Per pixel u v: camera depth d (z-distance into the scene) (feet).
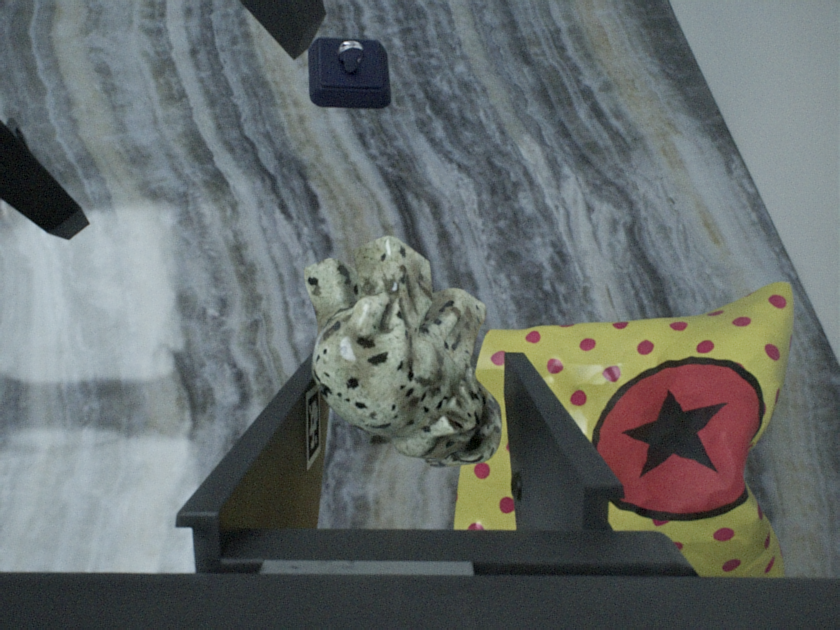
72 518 1.085
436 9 1.622
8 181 0.289
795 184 1.446
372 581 0.185
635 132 1.571
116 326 1.213
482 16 1.637
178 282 1.263
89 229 1.276
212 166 1.367
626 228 1.464
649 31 1.704
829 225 1.378
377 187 1.407
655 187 1.518
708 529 0.971
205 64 1.460
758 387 1.005
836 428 1.356
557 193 1.471
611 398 1.178
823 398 1.378
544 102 1.563
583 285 1.393
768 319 1.080
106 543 1.078
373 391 0.365
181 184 1.341
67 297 1.220
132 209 1.305
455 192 1.432
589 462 0.257
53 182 0.303
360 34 1.557
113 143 1.353
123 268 1.257
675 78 1.656
